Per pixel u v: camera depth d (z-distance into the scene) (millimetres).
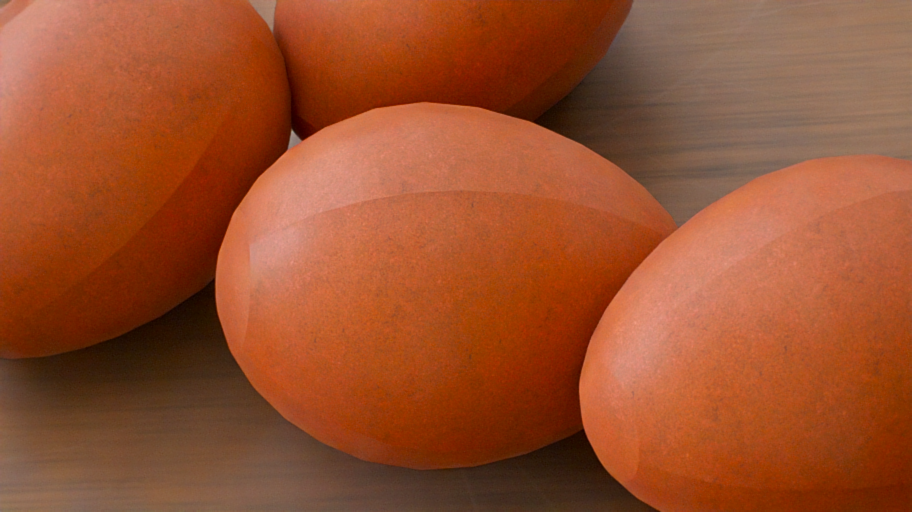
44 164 437
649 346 388
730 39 496
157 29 442
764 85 488
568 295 410
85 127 436
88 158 436
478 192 408
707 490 389
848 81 484
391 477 450
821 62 488
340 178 411
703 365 384
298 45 461
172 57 441
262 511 450
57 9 445
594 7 460
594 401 395
